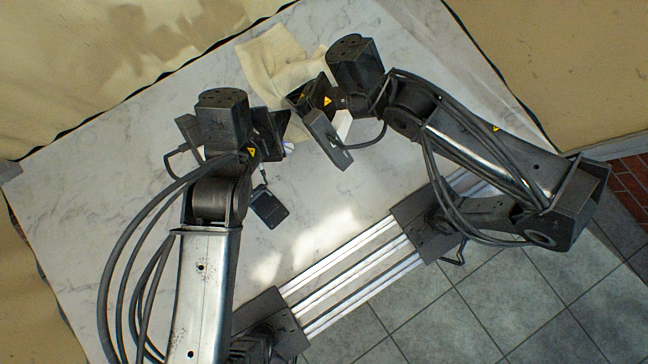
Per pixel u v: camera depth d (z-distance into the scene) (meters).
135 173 0.782
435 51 0.836
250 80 0.817
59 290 0.741
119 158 0.787
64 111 0.737
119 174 0.781
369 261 0.727
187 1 0.667
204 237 0.288
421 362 1.382
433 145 0.359
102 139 0.794
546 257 1.451
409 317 1.408
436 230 0.706
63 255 0.752
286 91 0.794
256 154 0.384
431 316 1.410
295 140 0.795
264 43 0.829
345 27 0.843
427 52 0.835
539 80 0.730
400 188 0.782
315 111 0.383
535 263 1.447
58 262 0.750
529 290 1.429
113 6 0.574
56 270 0.747
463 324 1.406
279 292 0.713
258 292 0.744
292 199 0.776
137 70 0.745
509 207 0.404
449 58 0.833
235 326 0.698
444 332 1.400
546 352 1.392
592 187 0.300
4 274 0.669
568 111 0.719
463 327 1.404
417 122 0.343
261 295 0.708
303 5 0.852
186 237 0.288
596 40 0.578
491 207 0.451
